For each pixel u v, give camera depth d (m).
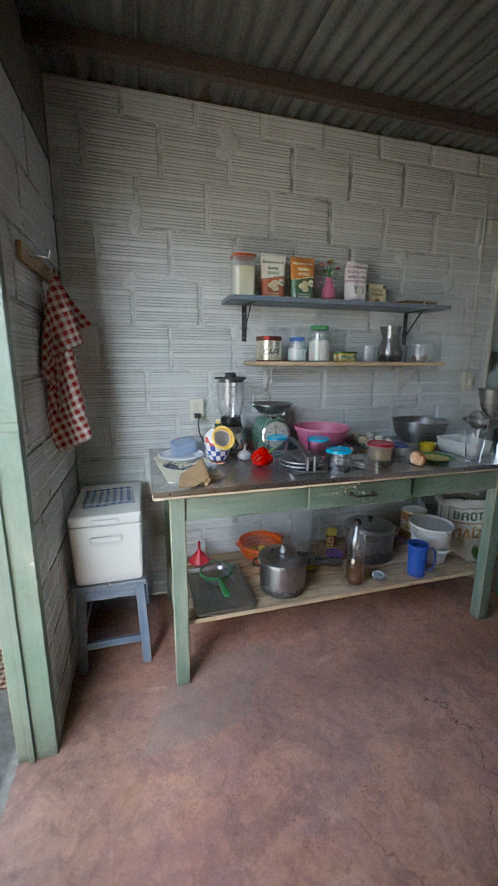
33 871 0.996
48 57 1.520
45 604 1.242
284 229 1.964
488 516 1.877
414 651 1.758
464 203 2.207
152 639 1.824
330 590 1.796
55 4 1.276
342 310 2.135
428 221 2.168
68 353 1.398
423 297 2.257
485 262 2.324
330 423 2.150
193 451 1.835
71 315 1.405
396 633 1.873
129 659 1.703
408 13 1.267
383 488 1.632
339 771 1.244
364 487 1.604
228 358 2.014
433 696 1.524
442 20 1.304
